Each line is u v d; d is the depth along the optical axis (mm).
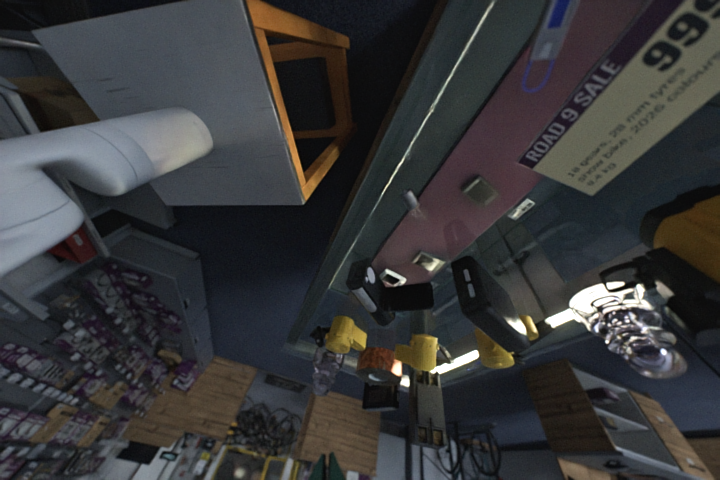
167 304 2082
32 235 231
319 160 660
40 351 1541
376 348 543
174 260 1849
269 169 471
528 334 361
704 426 2835
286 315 2534
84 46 371
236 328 2996
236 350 3588
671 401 2521
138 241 1828
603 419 1992
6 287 903
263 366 3938
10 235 224
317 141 1180
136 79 392
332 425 3973
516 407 3399
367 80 972
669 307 195
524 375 2531
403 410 4487
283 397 5330
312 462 3669
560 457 2002
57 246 1274
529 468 4706
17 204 221
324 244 1684
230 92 384
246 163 470
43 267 1406
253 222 1643
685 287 197
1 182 211
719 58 154
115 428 2593
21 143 233
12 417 1357
